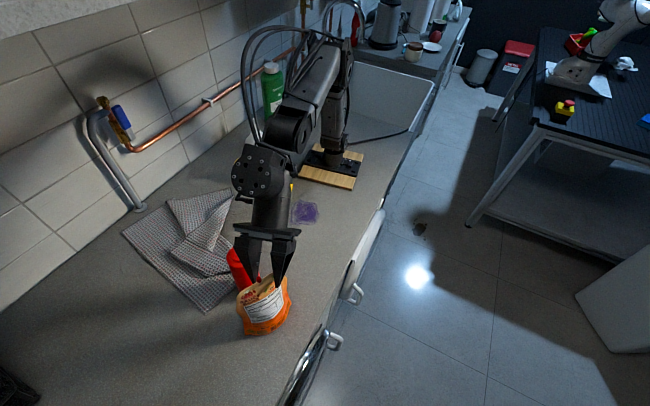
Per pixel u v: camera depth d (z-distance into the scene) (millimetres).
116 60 647
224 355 594
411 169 2357
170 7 710
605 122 1382
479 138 2685
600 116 1414
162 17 702
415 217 2028
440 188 2229
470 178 2320
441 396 1336
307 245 776
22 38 499
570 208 1829
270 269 725
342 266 740
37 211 622
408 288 1677
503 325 1563
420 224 1988
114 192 767
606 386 1395
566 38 2117
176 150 902
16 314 627
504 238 1945
